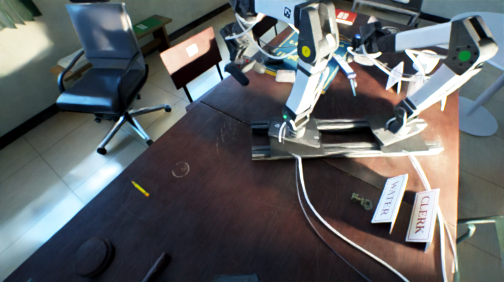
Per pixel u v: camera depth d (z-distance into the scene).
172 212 0.686
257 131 0.875
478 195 1.446
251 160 0.809
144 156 0.824
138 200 0.711
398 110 0.742
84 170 1.626
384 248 0.606
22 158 1.700
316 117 0.942
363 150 0.781
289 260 0.595
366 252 0.596
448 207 0.676
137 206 0.698
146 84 2.293
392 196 0.659
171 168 0.790
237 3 0.652
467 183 1.508
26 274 0.566
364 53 0.801
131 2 2.206
